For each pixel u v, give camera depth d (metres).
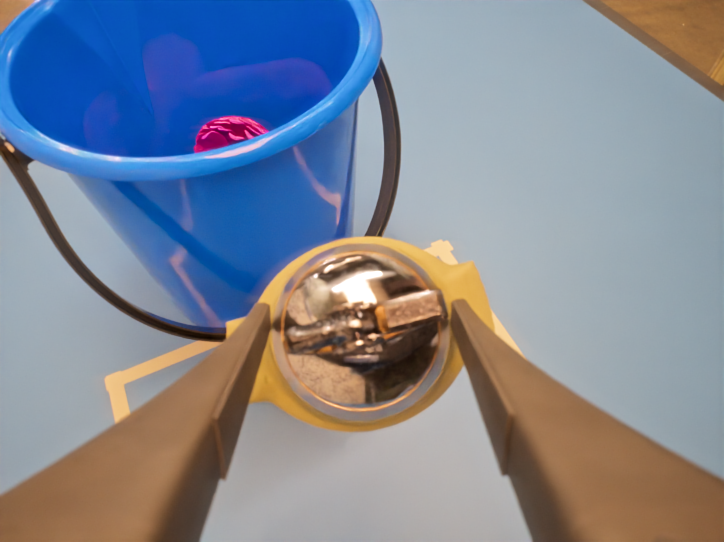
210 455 0.099
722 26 2.019
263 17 0.451
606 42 0.781
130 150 0.483
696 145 0.649
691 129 0.666
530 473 0.091
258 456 0.444
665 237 0.568
